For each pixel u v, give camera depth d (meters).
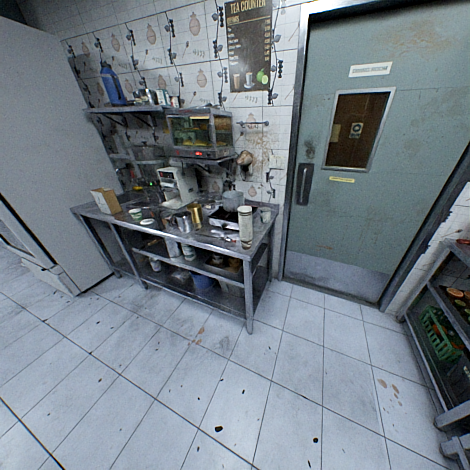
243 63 1.023
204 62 1.099
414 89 0.862
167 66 1.195
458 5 0.708
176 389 1.042
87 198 1.522
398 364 1.169
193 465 0.805
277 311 1.505
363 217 1.249
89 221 1.474
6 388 1.036
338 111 2.547
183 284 1.522
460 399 0.877
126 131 1.611
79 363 1.151
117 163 1.875
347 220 1.302
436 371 1.009
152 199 1.572
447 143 0.910
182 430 0.899
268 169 1.282
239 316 1.265
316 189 1.276
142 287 1.667
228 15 0.944
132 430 0.897
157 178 1.397
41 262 1.327
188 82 1.194
